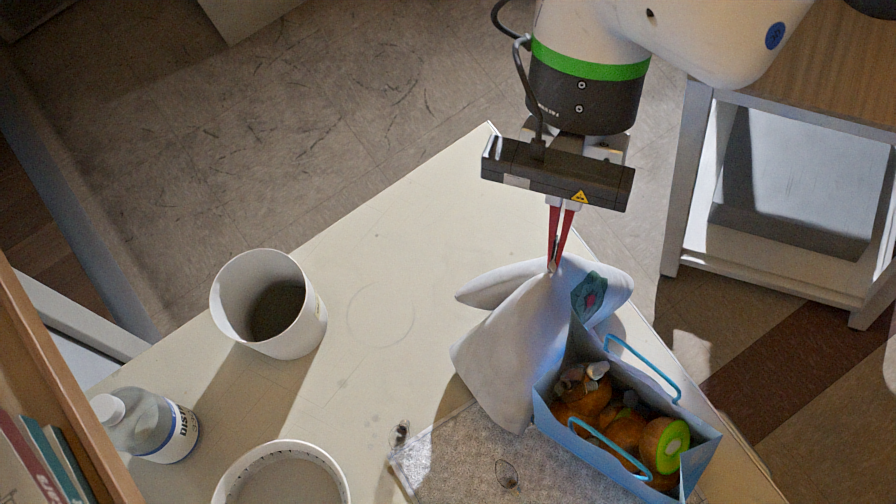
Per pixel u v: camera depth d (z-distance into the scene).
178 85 2.096
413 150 2.038
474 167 1.190
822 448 1.827
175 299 1.942
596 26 0.766
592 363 0.991
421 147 2.040
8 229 1.996
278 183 2.019
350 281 1.145
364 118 2.064
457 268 1.148
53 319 1.251
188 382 1.110
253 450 1.043
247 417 1.096
